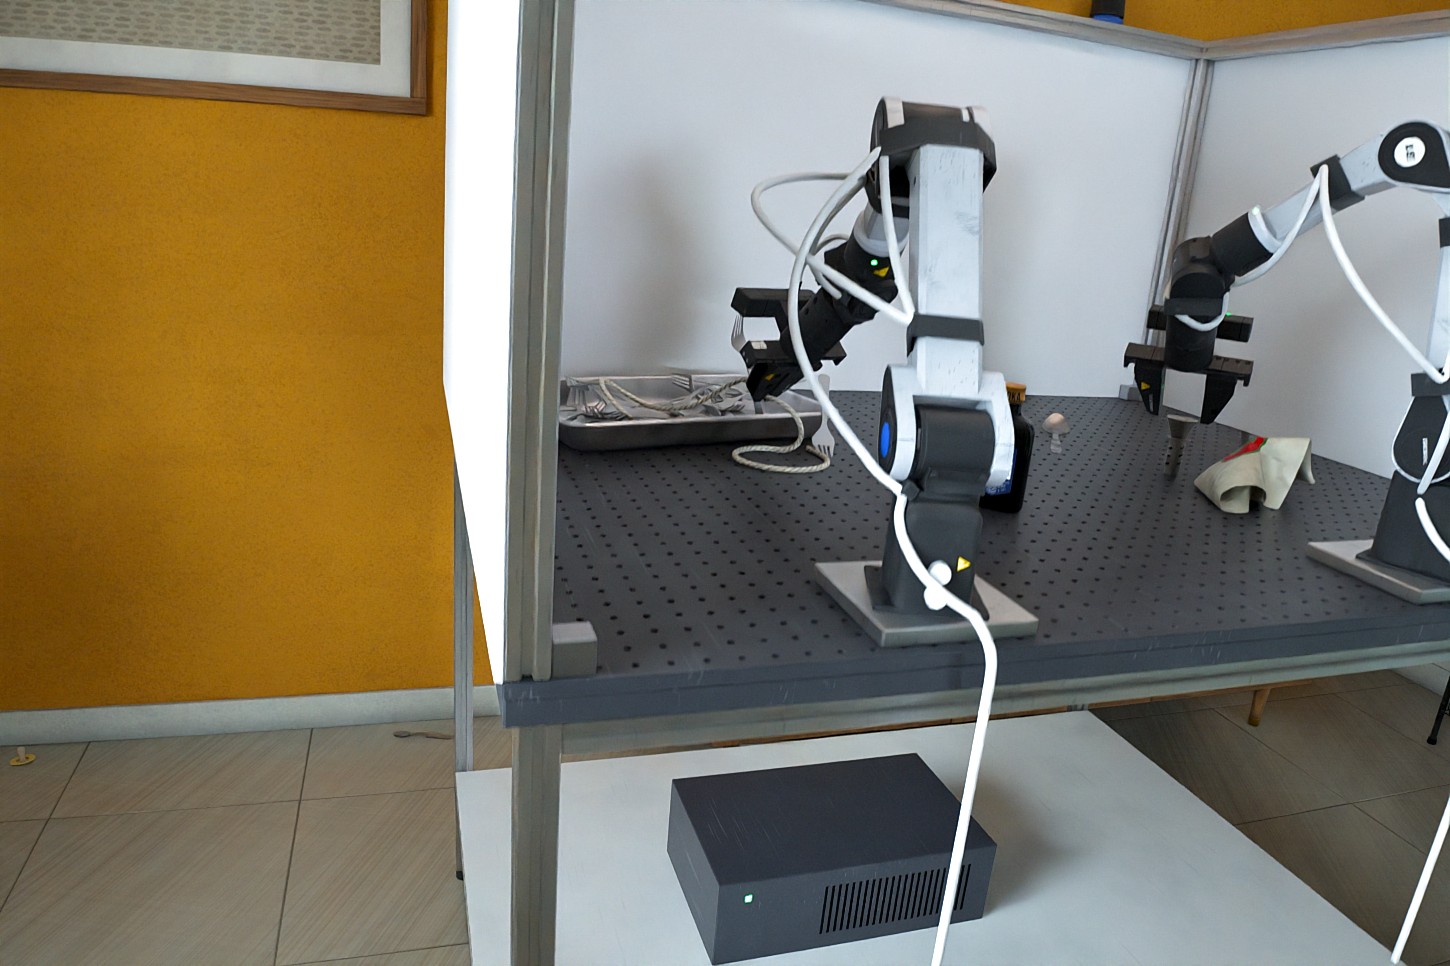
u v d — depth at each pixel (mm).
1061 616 804
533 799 672
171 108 1738
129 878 1639
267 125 1794
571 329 1540
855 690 706
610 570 821
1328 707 2650
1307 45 1493
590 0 1406
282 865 1715
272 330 1902
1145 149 1755
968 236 766
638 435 1195
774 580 830
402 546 2105
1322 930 1426
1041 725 1981
